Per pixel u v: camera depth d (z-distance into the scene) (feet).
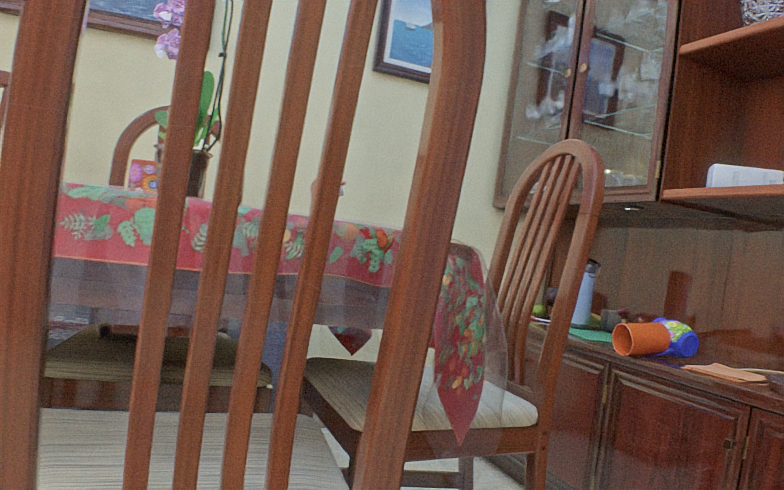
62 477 1.861
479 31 1.512
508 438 3.760
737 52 5.350
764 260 5.694
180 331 2.434
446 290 2.481
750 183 5.226
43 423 2.311
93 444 2.178
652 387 5.001
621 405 5.318
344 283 2.471
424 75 8.018
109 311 4.059
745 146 6.033
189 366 1.500
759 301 5.692
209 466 2.141
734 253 6.020
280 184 1.463
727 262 6.086
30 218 1.214
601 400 5.505
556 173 4.486
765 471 3.970
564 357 6.082
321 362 4.293
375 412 1.653
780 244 5.553
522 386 4.129
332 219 1.538
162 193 1.369
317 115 7.625
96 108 6.786
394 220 8.034
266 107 7.412
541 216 4.457
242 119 1.388
